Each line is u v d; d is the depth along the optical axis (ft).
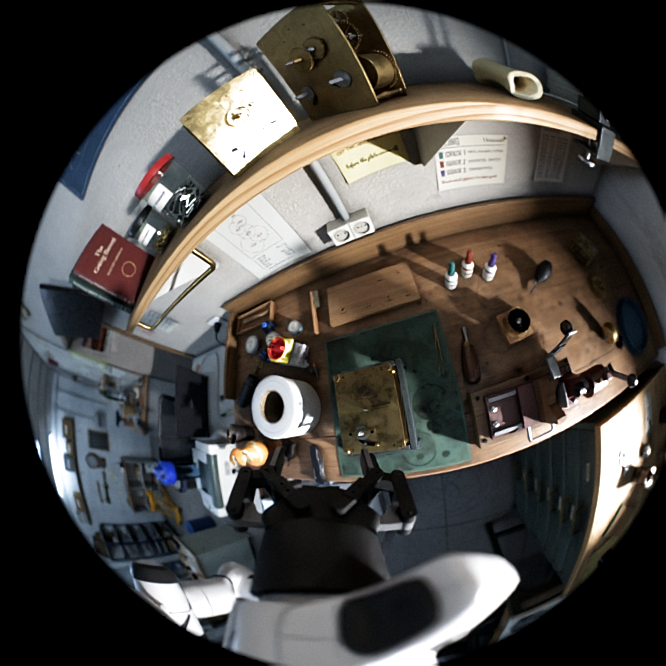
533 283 1.273
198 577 1.756
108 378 4.323
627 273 0.692
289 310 2.157
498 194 1.274
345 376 1.310
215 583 0.474
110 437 5.502
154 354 4.981
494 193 1.273
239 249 1.608
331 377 1.721
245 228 1.419
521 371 1.162
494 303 1.384
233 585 0.589
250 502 0.355
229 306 2.266
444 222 1.563
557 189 0.996
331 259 1.893
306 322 2.012
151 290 0.723
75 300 0.680
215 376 3.183
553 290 1.175
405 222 1.585
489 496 2.783
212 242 1.433
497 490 2.761
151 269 0.925
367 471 0.540
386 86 0.355
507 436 0.978
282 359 1.682
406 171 1.162
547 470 1.464
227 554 3.017
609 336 0.745
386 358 1.594
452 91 0.313
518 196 1.242
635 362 0.554
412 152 1.006
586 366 0.893
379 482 0.498
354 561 0.179
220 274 1.836
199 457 2.164
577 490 0.749
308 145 0.397
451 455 1.185
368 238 1.702
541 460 1.671
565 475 1.063
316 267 1.964
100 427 4.973
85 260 0.429
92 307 0.990
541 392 0.830
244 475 0.427
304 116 0.701
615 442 0.490
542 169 0.858
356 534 0.241
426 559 2.631
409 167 1.128
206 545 2.833
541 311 1.194
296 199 1.295
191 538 2.870
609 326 0.732
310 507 0.359
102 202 0.458
